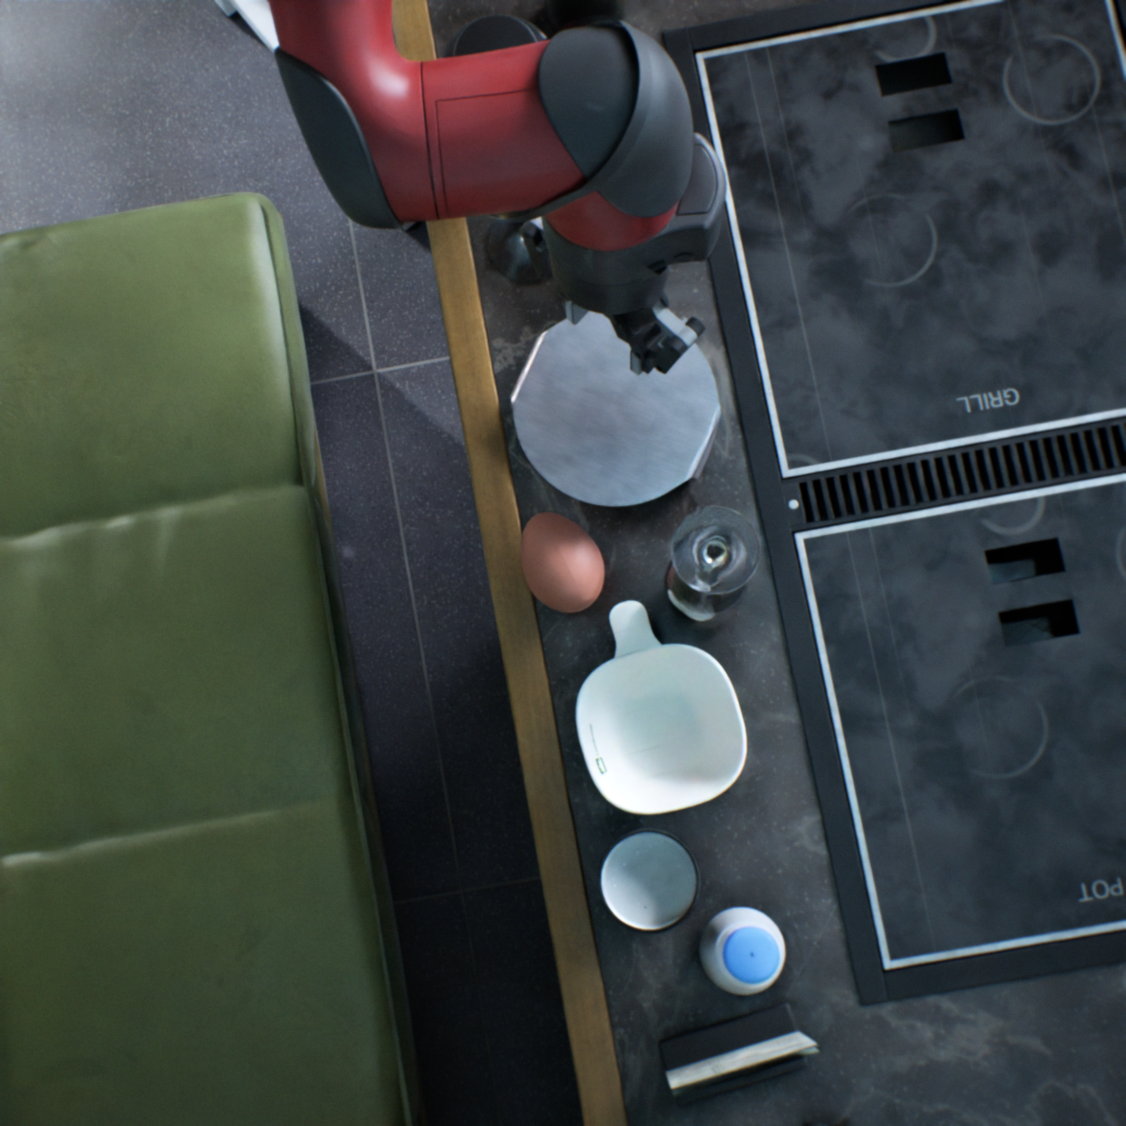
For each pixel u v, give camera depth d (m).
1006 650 1.526
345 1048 1.822
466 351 1.602
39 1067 1.833
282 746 1.880
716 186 1.176
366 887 1.855
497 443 1.586
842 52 1.625
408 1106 1.819
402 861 2.274
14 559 1.934
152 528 1.932
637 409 1.501
